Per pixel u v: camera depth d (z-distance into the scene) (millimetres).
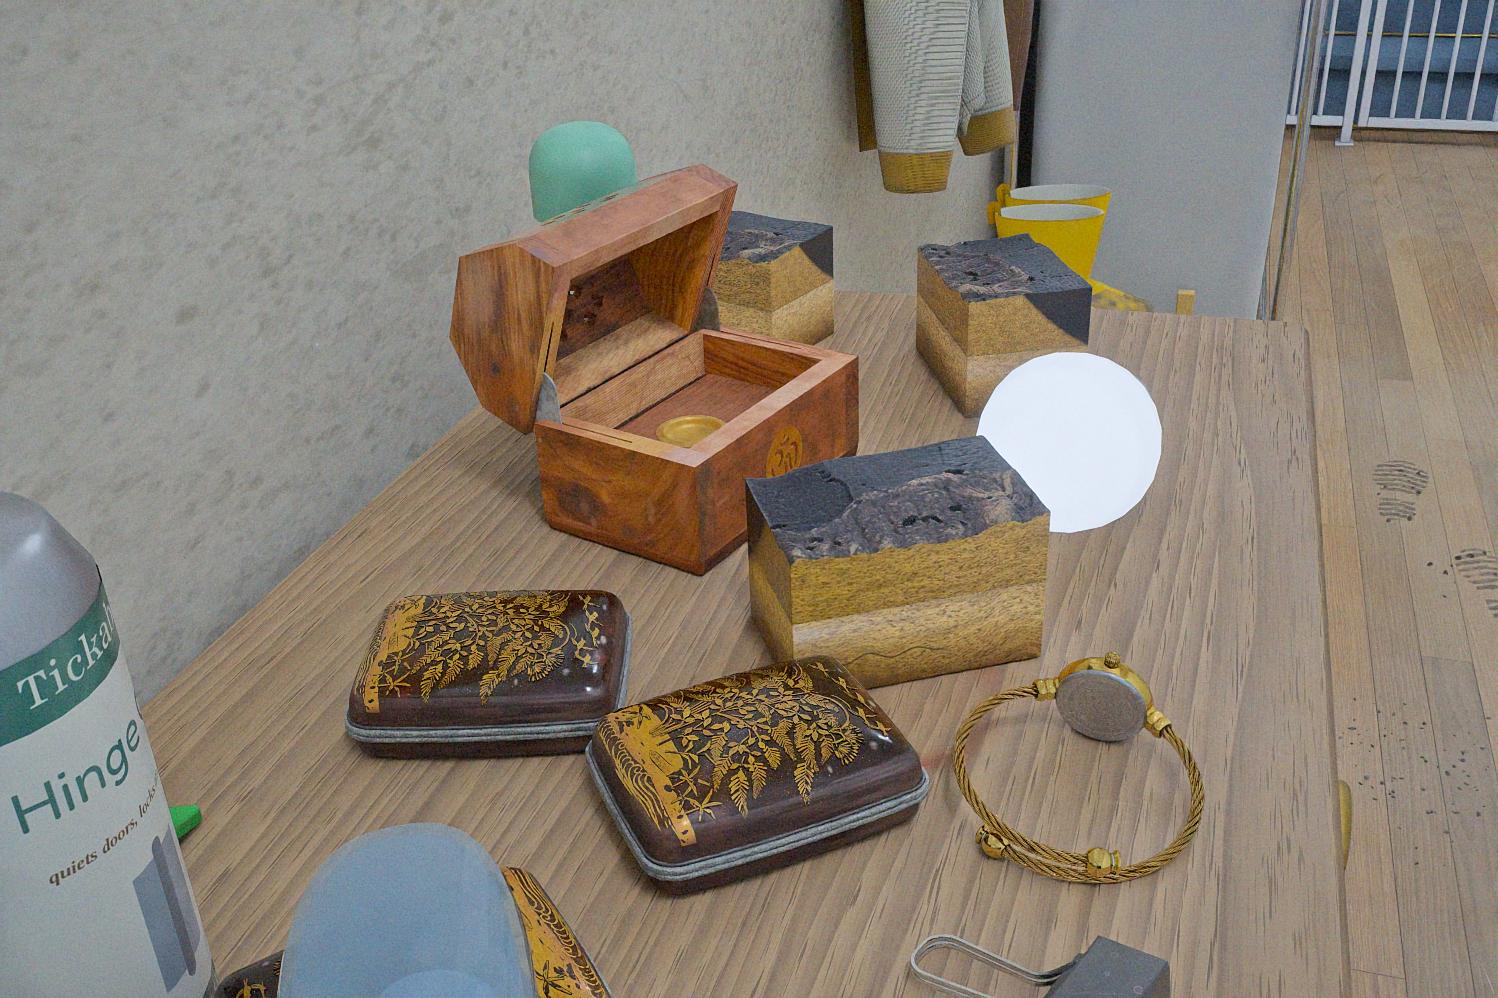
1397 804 1517
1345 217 3214
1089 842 354
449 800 378
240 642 447
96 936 270
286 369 502
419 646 395
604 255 470
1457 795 1525
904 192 1165
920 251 607
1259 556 469
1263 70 1884
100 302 414
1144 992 289
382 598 467
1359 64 3637
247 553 493
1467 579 1893
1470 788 1534
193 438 459
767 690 369
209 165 452
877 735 355
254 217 476
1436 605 1842
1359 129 3854
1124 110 1958
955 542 397
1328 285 2850
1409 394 2396
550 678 384
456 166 600
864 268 1347
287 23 482
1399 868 1434
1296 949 322
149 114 424
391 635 403
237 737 405
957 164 1773
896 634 406
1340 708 1661
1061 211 1812
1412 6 3549
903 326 656
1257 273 2024
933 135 1137
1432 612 1829
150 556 446
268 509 501
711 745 350
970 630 412
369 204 541
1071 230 1756
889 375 608
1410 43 3862
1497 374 2452
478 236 625
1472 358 2514
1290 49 1873
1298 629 431
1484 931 1357
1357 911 1386
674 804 336
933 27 1097
